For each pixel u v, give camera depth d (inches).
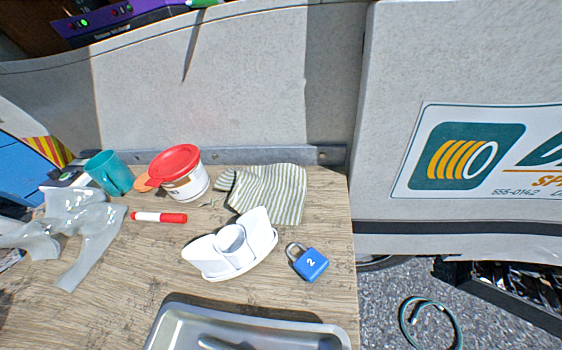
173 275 10.56
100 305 9.32
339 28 9.57
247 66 11.79
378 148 12.39
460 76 8.35
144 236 12.85
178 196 14.21
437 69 8.39
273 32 10.19
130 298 9.58
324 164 16.18
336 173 15.34
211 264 8.71
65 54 12.25
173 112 15.06
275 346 7.53
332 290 9.17
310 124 14.20
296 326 7.14
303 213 12.93
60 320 8.92
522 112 8.83
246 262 9.98
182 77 12.80
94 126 17.47
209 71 12.30
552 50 7.02
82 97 14.96
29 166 64.08
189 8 14.53
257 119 14.55
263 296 9.35
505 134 9.89
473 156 11.43
